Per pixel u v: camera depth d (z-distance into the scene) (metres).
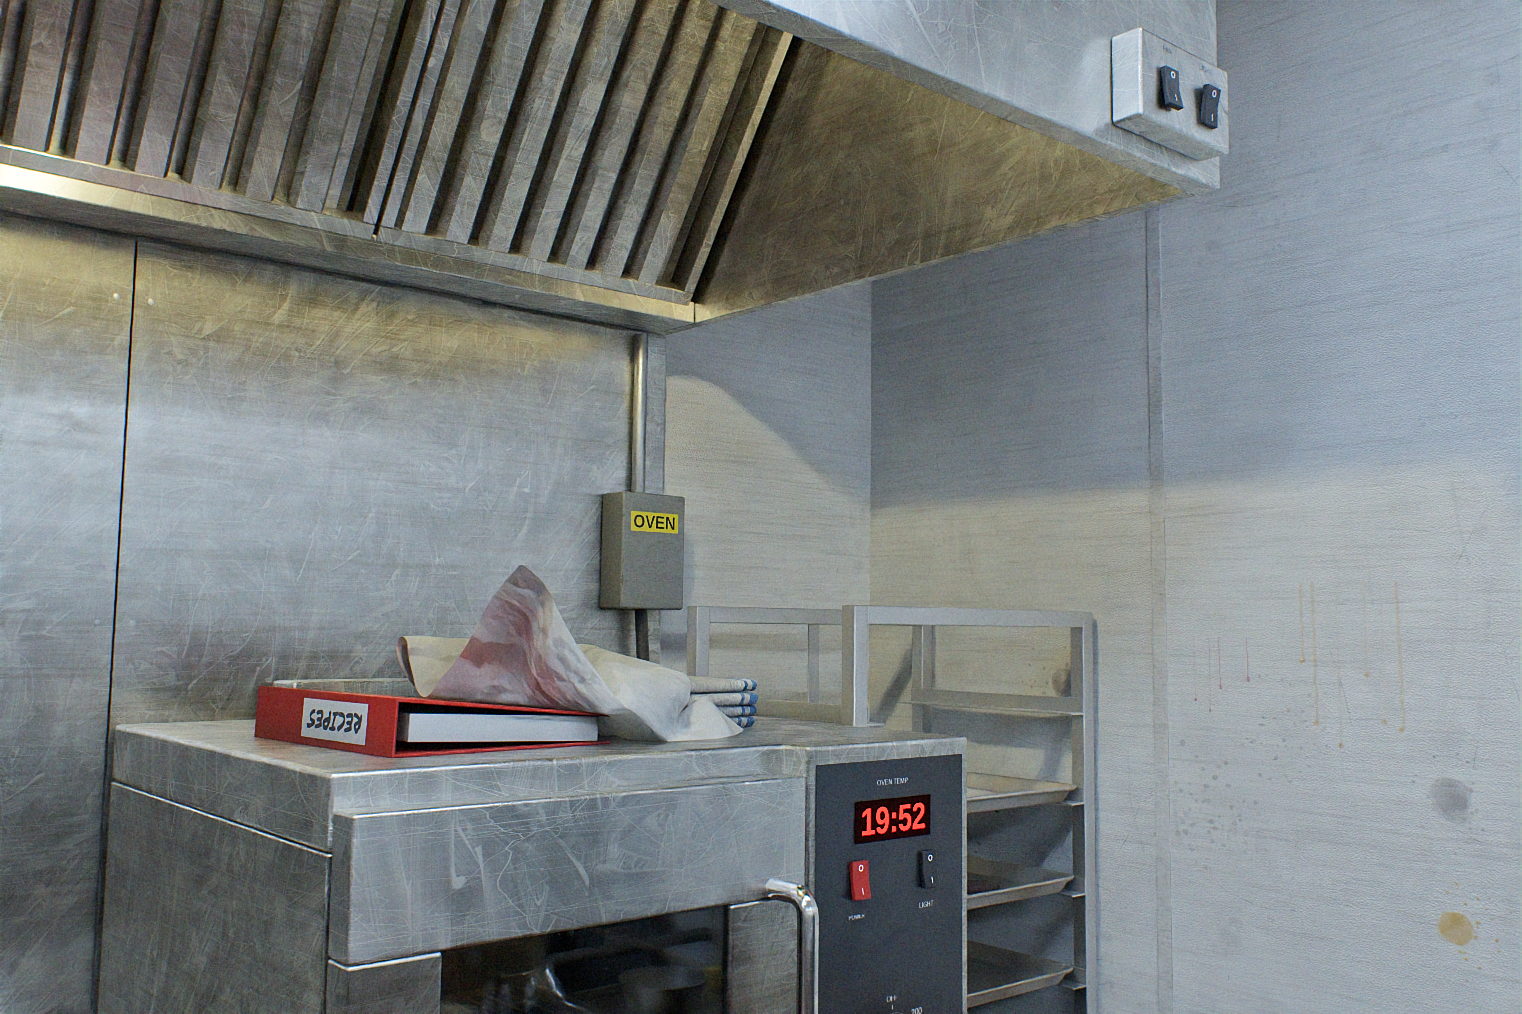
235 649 1.713
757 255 2.002
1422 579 1.725
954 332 2.369
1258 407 1.916
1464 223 1.717
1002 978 2.033
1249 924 1.871
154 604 1.653
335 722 1.317
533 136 1.815
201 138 1.585
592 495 2.083
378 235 1.763
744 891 1.338
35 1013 1.540
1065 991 2.094
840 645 2.425
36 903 1.548
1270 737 1.867
